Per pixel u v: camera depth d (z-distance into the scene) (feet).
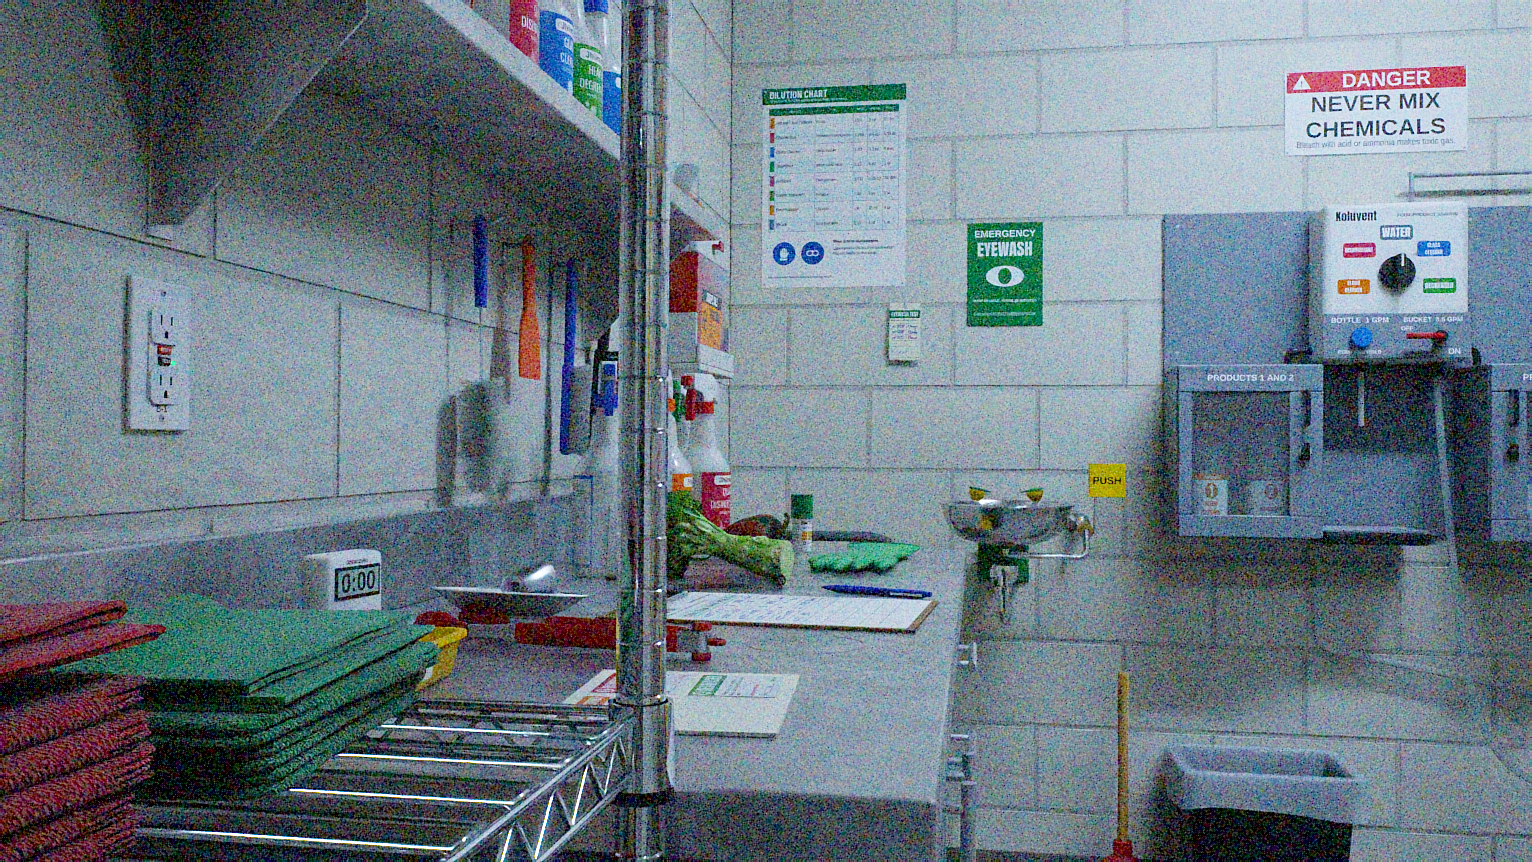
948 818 9.877
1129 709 9.645
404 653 1.810
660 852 1.959
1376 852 9.327
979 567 9.828
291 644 1.657
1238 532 8.848
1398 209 8.900
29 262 2.689
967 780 3.428
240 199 3.453
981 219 9.897
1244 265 9.506
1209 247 9.552
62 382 2.787
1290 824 8.613
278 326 3.644
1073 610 9.727
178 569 3.093
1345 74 9.432
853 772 2.172
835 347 10.074
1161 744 9.600
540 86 3.927
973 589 9.860
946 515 8.940
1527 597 9.174
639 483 1.943
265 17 3.057
